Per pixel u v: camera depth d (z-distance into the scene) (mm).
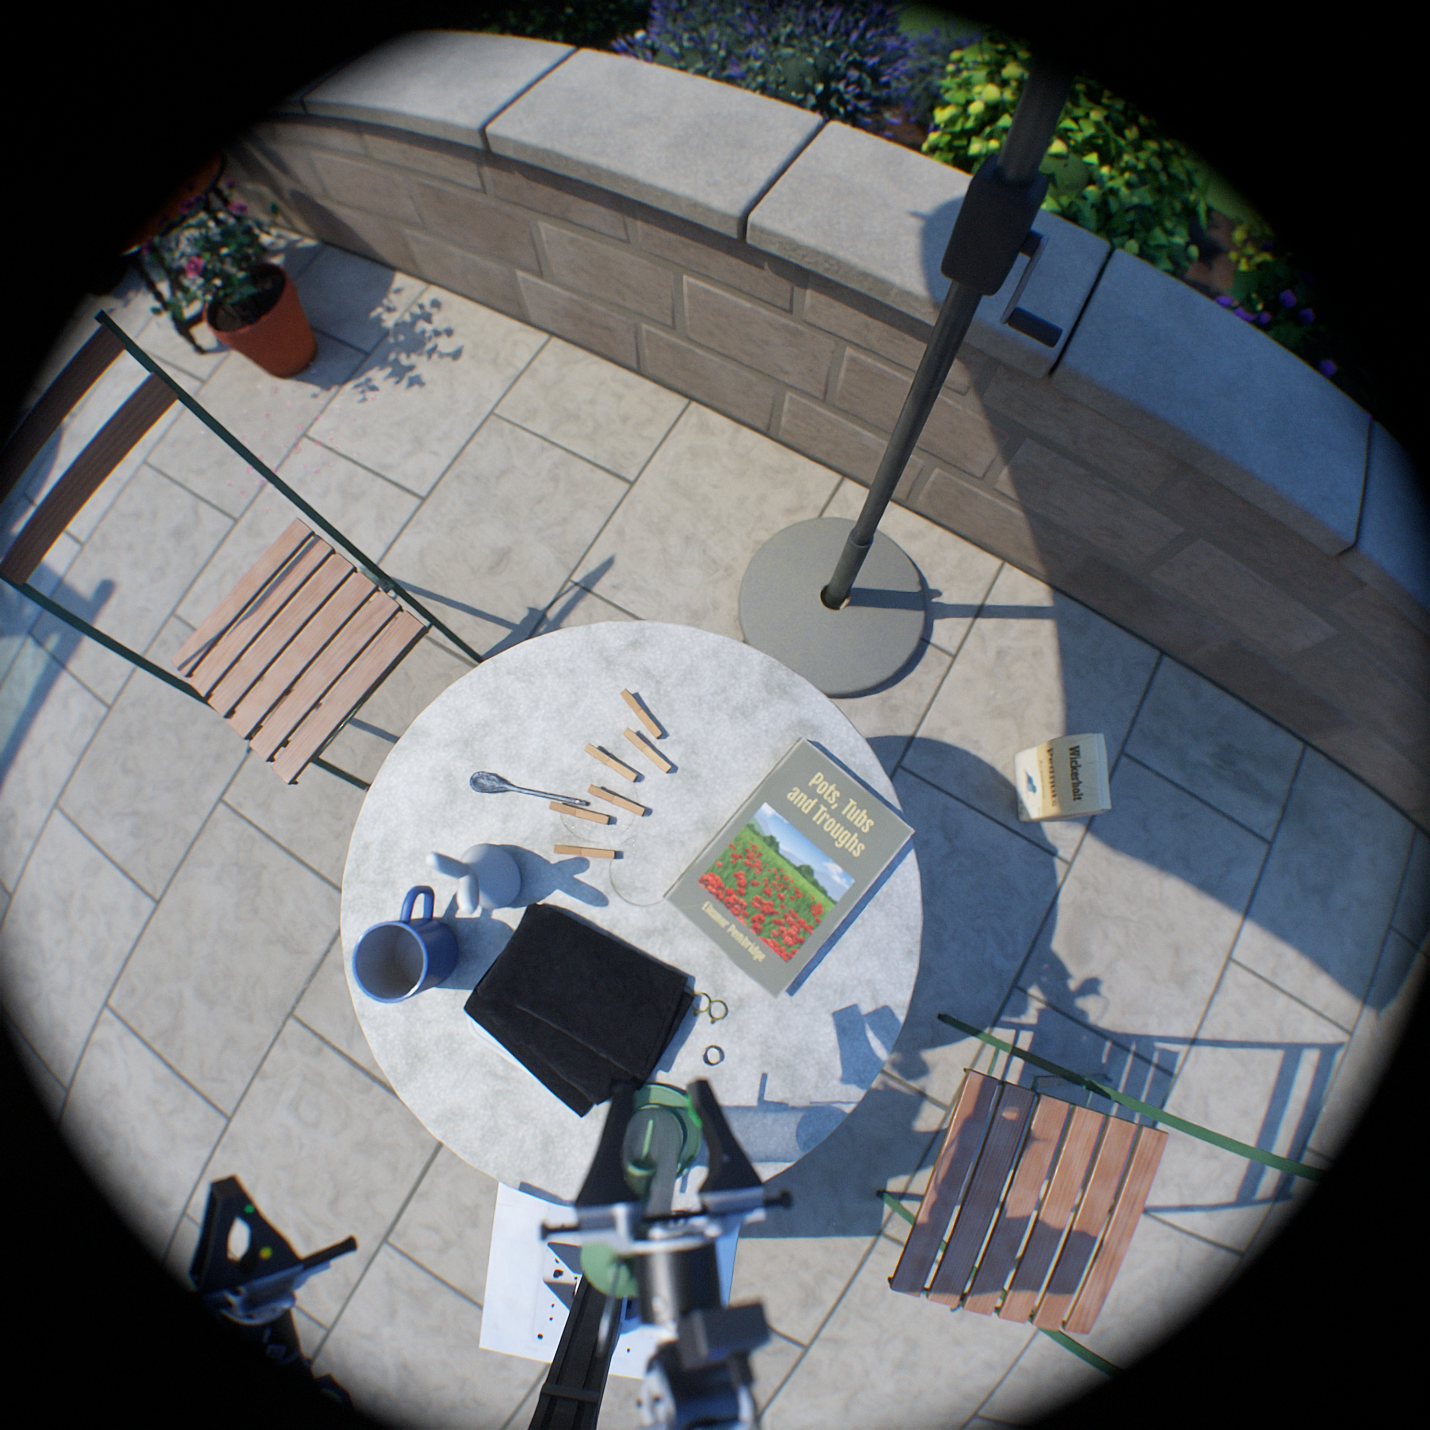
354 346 1787
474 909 625
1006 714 1537
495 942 757
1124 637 1573
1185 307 1045
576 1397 588
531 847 778
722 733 803
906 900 760
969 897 1455
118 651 1026
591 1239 393
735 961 721
